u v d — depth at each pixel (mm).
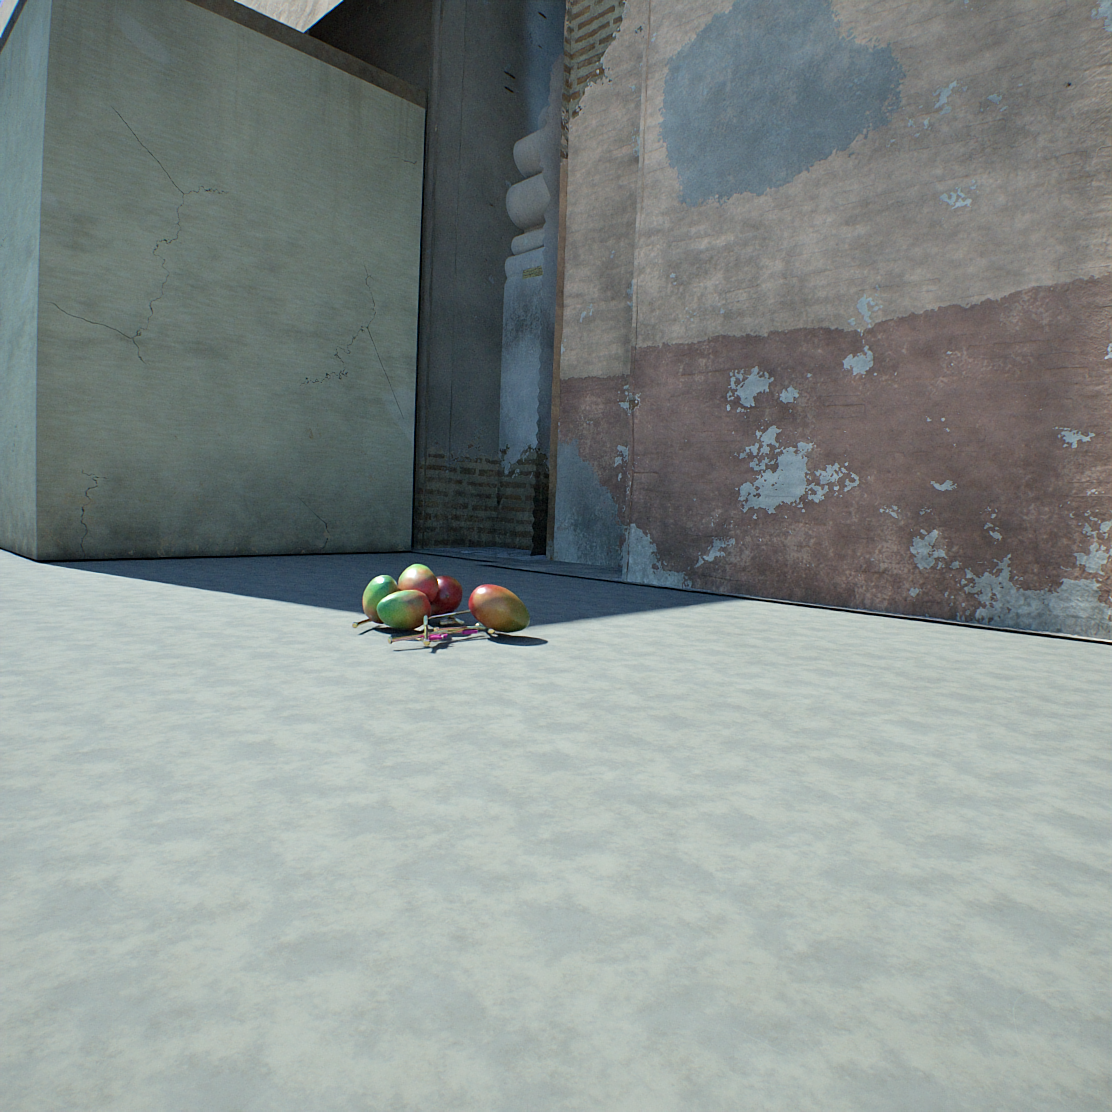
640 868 654
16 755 846
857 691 1342
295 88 3599
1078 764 959
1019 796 843
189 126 3260
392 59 4703
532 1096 389
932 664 1609
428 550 4459
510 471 4911
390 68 4719
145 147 3137
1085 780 899
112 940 505
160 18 3118
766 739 1042
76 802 730
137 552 3270
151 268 3208
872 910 590
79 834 661
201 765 853
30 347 2996
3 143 3434
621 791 833
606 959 517
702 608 2400
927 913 586
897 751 1002
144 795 758
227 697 1144
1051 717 1193
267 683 1241
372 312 4033
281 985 471
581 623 2008
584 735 1033
